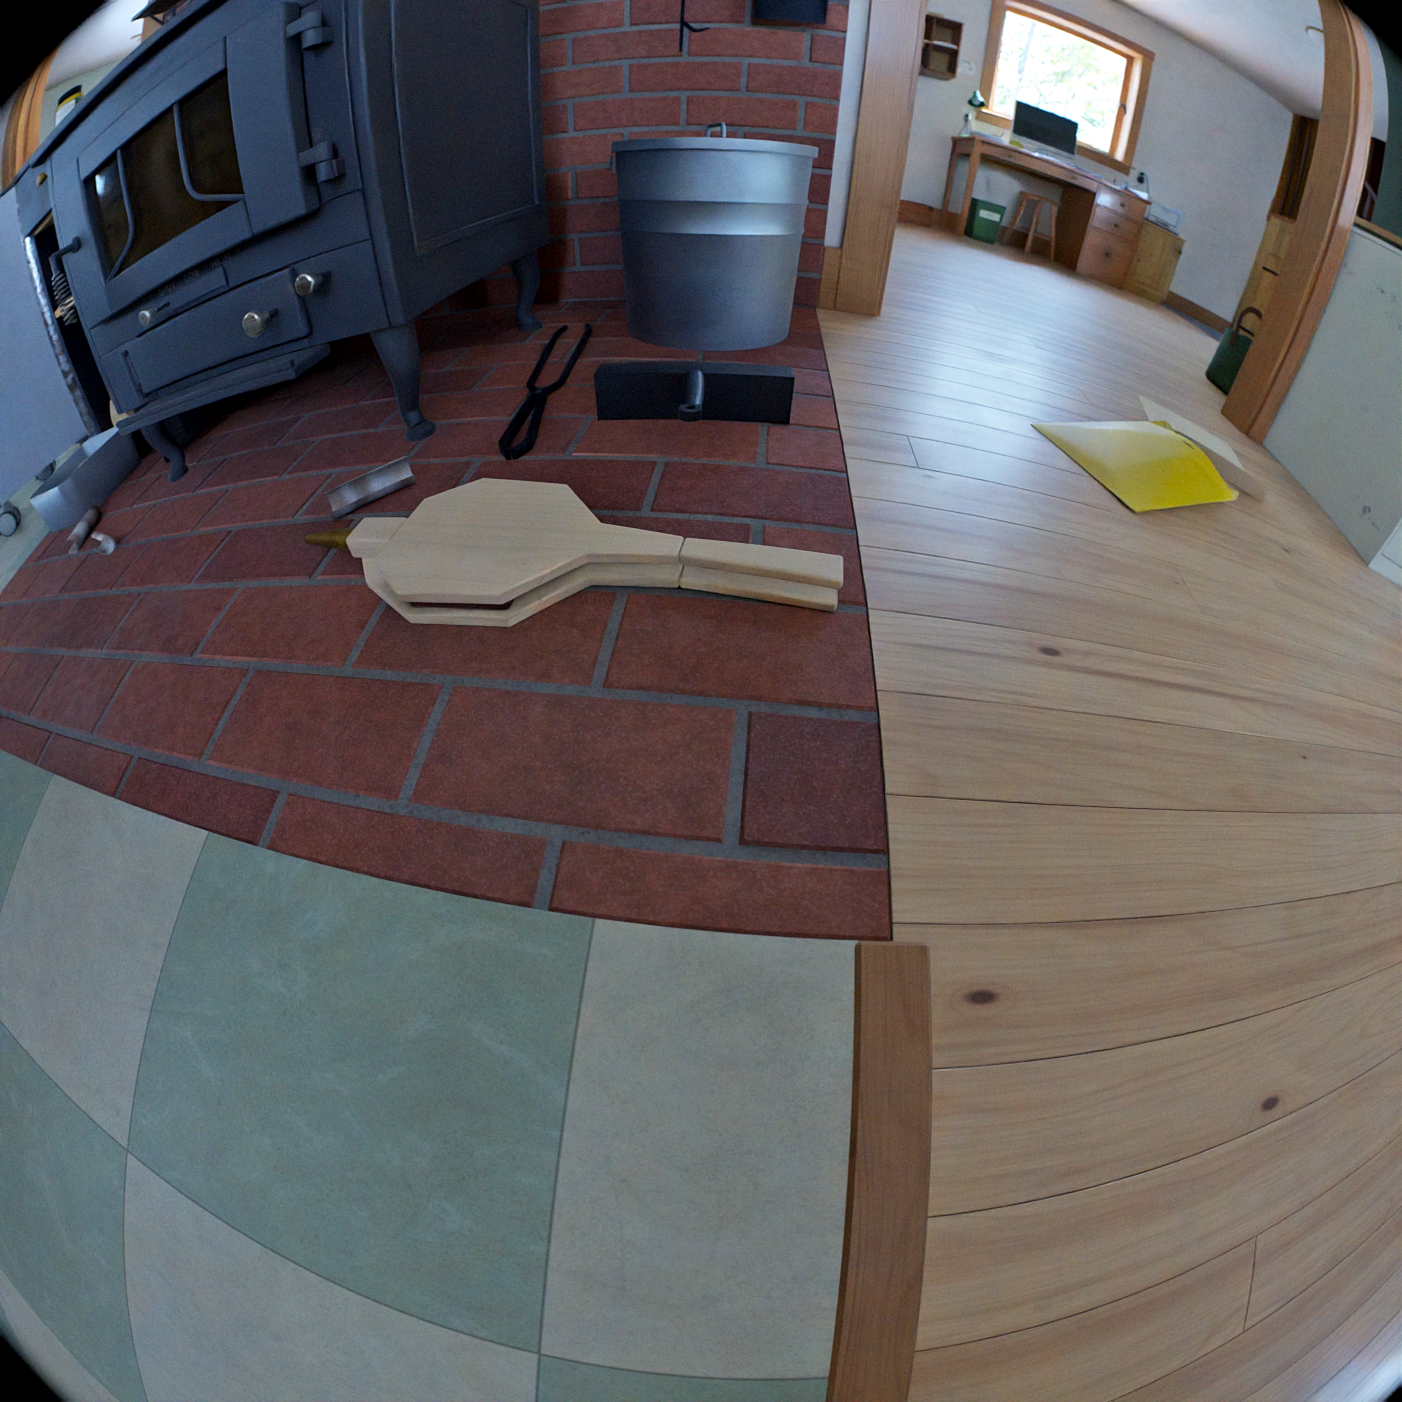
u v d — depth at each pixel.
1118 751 0.379
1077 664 0.428
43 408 0.540
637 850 0.327
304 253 0.374
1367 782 0.368
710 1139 0.236
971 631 0.441
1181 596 0.503
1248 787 0.362
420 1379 0.132
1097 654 0.437
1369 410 0.582
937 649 0.427
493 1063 0.250
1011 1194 0.212
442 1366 0.141
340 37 0.175
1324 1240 0.130
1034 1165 0.220
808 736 0.376
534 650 0.410
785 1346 0.168
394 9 0.183
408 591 0.395
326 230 0.358
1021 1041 0.263
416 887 0.302
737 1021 0.272
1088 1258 0.181
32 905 0.234
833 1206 0.215
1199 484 0.628
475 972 0.277
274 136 0.232
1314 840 0.331
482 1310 0.168
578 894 0.308
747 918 0.305
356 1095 0.228
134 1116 0.178
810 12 0.440
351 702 0.376
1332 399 0.687
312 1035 0.242
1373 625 0.552
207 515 0.545
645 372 0.577
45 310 0.390
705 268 0.667
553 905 0.304
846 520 0.519
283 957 0.265
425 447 0.598
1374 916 0.281
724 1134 0.237
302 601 0.439
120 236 0.248
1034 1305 0.169
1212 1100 0.225
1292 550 0.633
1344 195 0.335
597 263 0.916
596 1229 0.204
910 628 0.439
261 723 0.361
